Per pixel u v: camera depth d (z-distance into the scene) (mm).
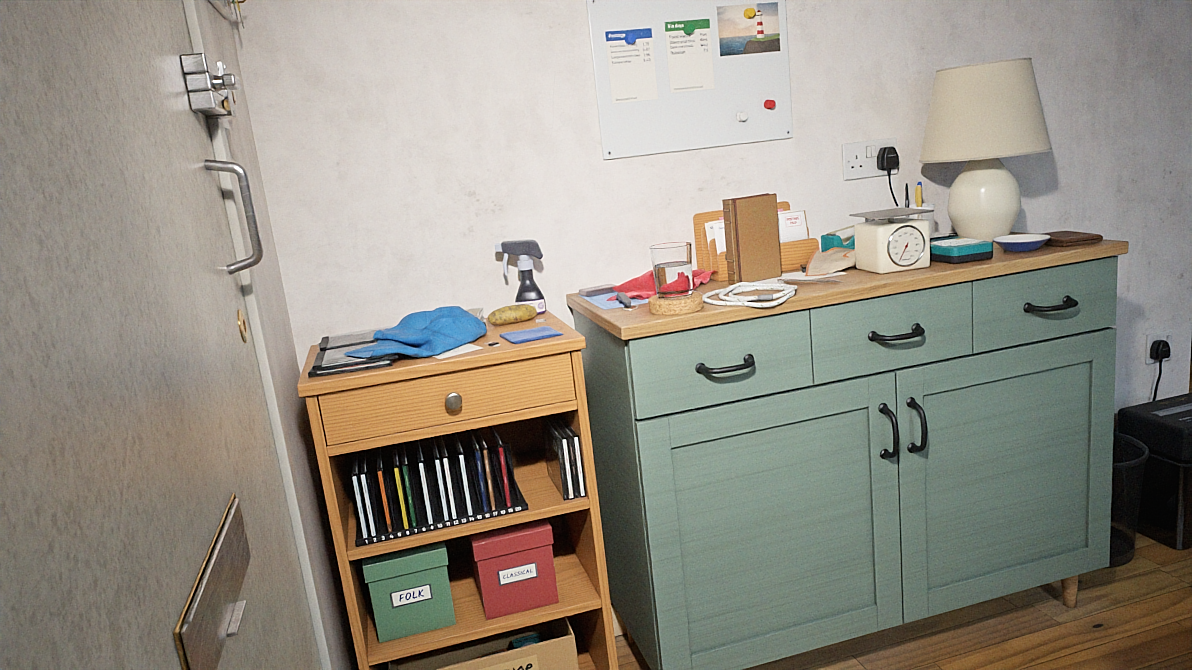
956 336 1620
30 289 475
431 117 1675
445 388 1427
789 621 1651
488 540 1528
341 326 1705
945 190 2027
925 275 1564
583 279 1824
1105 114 2110
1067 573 1815
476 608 1604
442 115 1680
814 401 1562
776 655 1648
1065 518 1794
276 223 1635
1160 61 2125
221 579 765
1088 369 1734
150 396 666
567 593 1621
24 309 463
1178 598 1900
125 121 729
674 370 1473
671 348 1463
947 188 2027
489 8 1666
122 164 698
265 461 1131
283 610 1078
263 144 1602
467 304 1766
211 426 855
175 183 879
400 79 1646
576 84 1740
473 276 1758
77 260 557
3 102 482
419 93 1660
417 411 1422
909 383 1611
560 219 1785
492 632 1538
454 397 1404
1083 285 1679
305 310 1680
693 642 1600
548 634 1882
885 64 1921
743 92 1833
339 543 1428
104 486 537
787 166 1903
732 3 1788
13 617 394
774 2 1812
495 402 1456
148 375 671
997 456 1713
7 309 442
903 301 1573
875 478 1632
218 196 1116
